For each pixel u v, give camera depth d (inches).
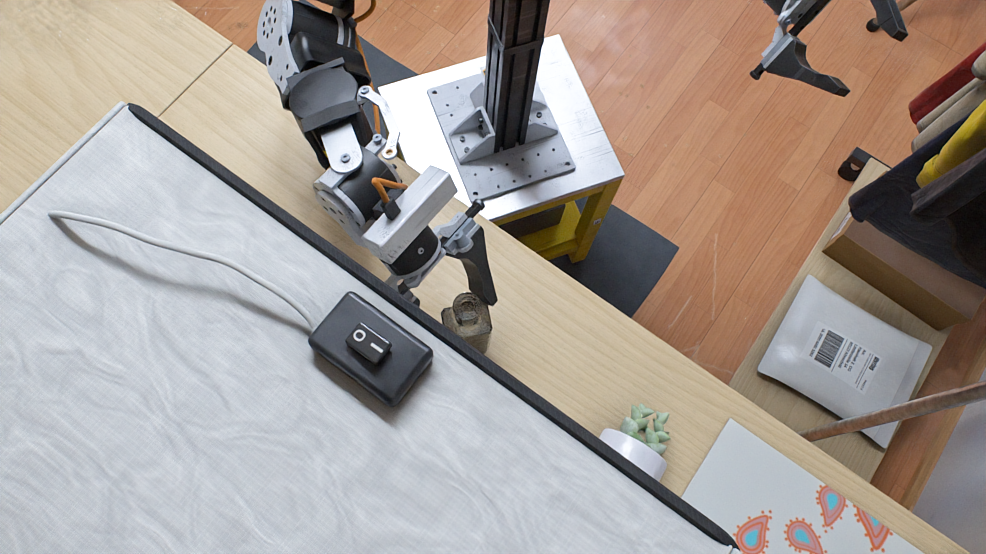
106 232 17.03
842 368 62.81
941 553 32.31
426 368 16.37
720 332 69.92
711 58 79.47
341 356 15.81
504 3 39.41
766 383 64.07
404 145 53.65
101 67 37.97
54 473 15.34
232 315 16.55
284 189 36.30
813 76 31.01
